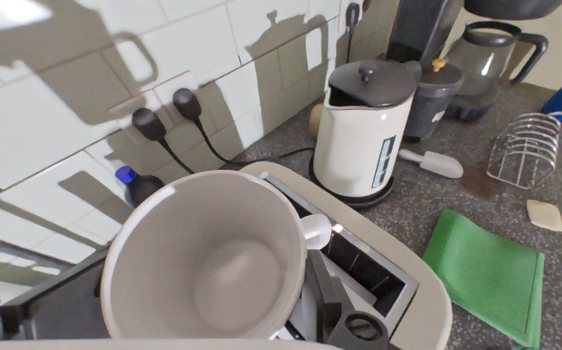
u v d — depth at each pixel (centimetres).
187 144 43.2
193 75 36.1
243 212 14.0
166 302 11.3
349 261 22.7
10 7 21.3
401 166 47.4
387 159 34.4
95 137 31.9
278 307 9.0
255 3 37.6
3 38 22.0
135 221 9.9
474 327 29.8
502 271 32.5
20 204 30.0
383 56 77.2
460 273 32.7
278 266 17.0
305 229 11.8
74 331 7.4
